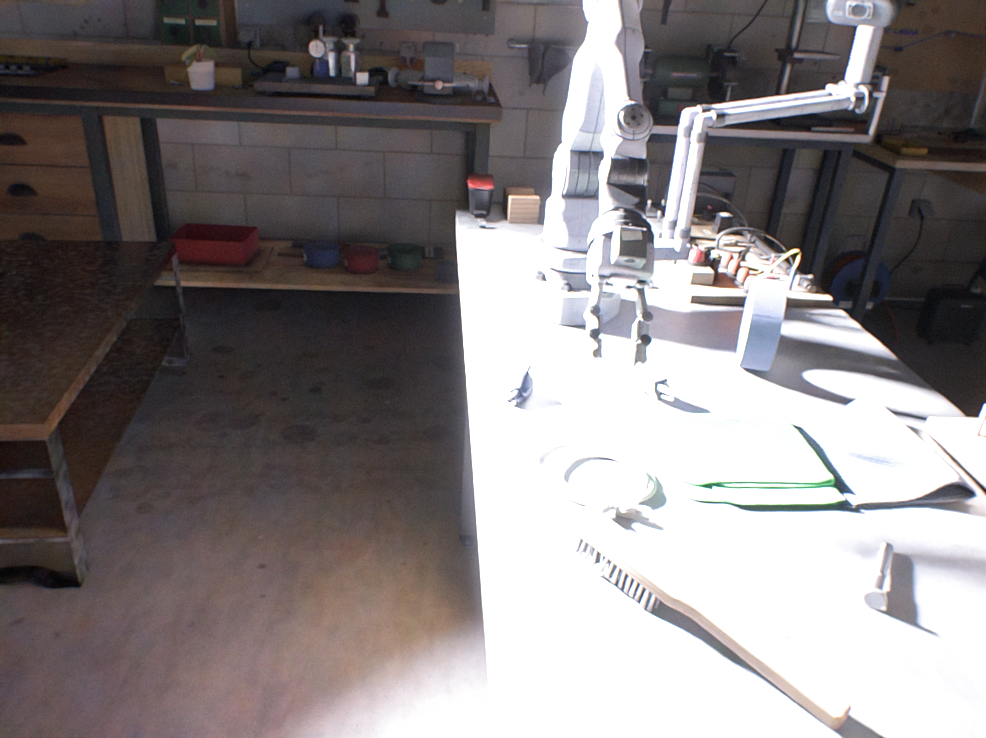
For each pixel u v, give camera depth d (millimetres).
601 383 989
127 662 1640
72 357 1883
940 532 750
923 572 697
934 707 566
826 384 1018
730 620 595
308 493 2190
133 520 2049
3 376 1784
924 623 640
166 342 2620
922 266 3726
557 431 880
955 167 2853
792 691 557
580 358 1050
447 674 1654
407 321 3280
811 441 877
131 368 2446
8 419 1624
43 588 1816
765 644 581
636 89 883
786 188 3453
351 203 3465
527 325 1139
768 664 567
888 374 1054
